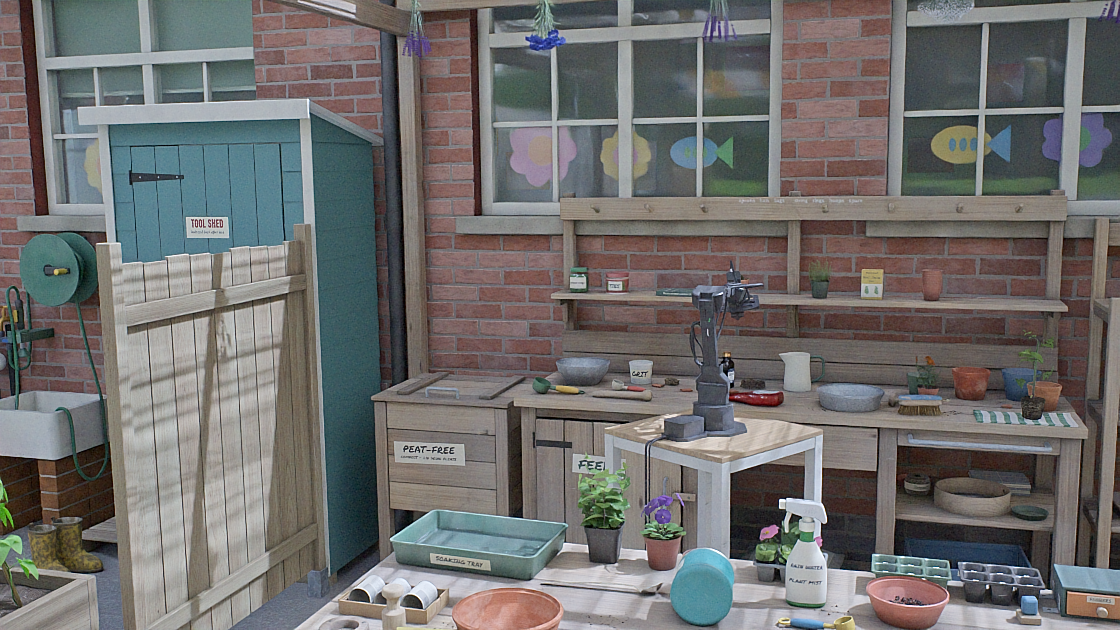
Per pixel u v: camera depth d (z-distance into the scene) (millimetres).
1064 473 3398
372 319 4634
